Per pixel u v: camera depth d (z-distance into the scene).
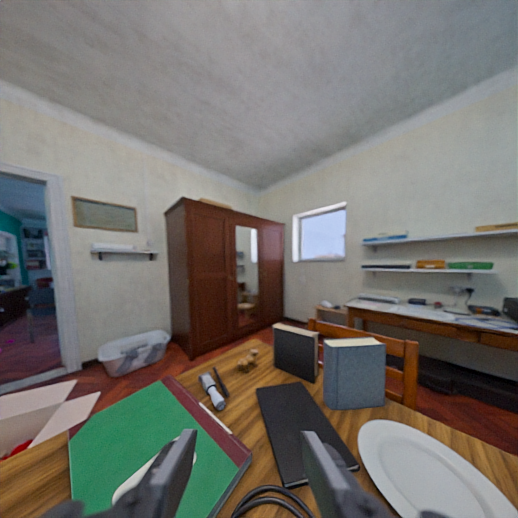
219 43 0.933
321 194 2.066
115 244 1.507
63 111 1.311
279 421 0.364
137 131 1.540
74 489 0.252
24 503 0.252
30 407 0.788
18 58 0.988
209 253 1.601
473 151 1.219
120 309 1.612
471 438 0.336
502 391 0.995
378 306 1.337
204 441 0.318
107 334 1.552
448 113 1.294
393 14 0.832
